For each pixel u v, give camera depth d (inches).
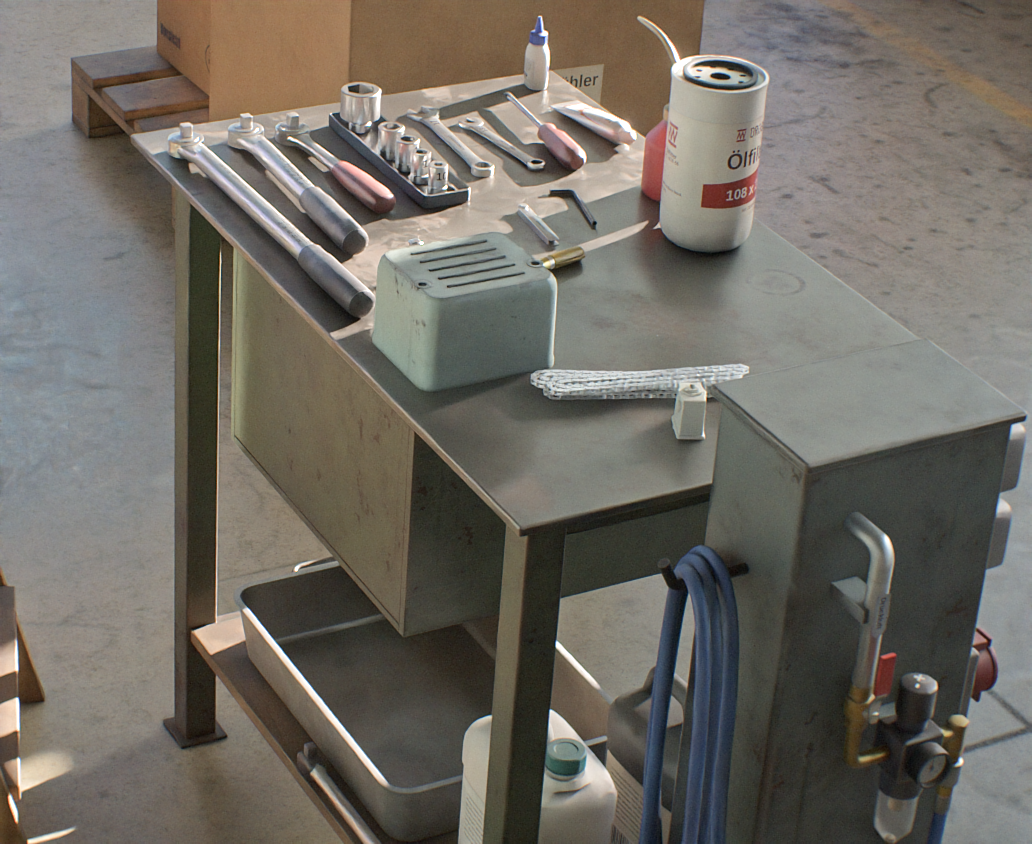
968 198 212.36
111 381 180.25
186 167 127.46
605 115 132.41
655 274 119.22
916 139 222.54
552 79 139.02
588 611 157.76
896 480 96.66
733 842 103.84
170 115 206.20
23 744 144.03
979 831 140.02
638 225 123.68
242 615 137.47
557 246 121.35
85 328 186.84
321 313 114.64
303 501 129.47
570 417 107.47
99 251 197.64
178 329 134.03
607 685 151.11
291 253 118.57
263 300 129.44
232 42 189.34
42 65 229.24
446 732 133.84
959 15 249.64
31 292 191.39
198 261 131.30
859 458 94.80
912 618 100.53
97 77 212.48
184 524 138.53
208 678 143.52
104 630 154.06
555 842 114.36
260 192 125.26
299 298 115.80
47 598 156.74
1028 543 166.13
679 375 109.51
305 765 129.85
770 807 101.79
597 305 116.31
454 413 107.40
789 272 119.96
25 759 142.84
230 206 123.78
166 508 166.18
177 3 211.79
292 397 128.33
